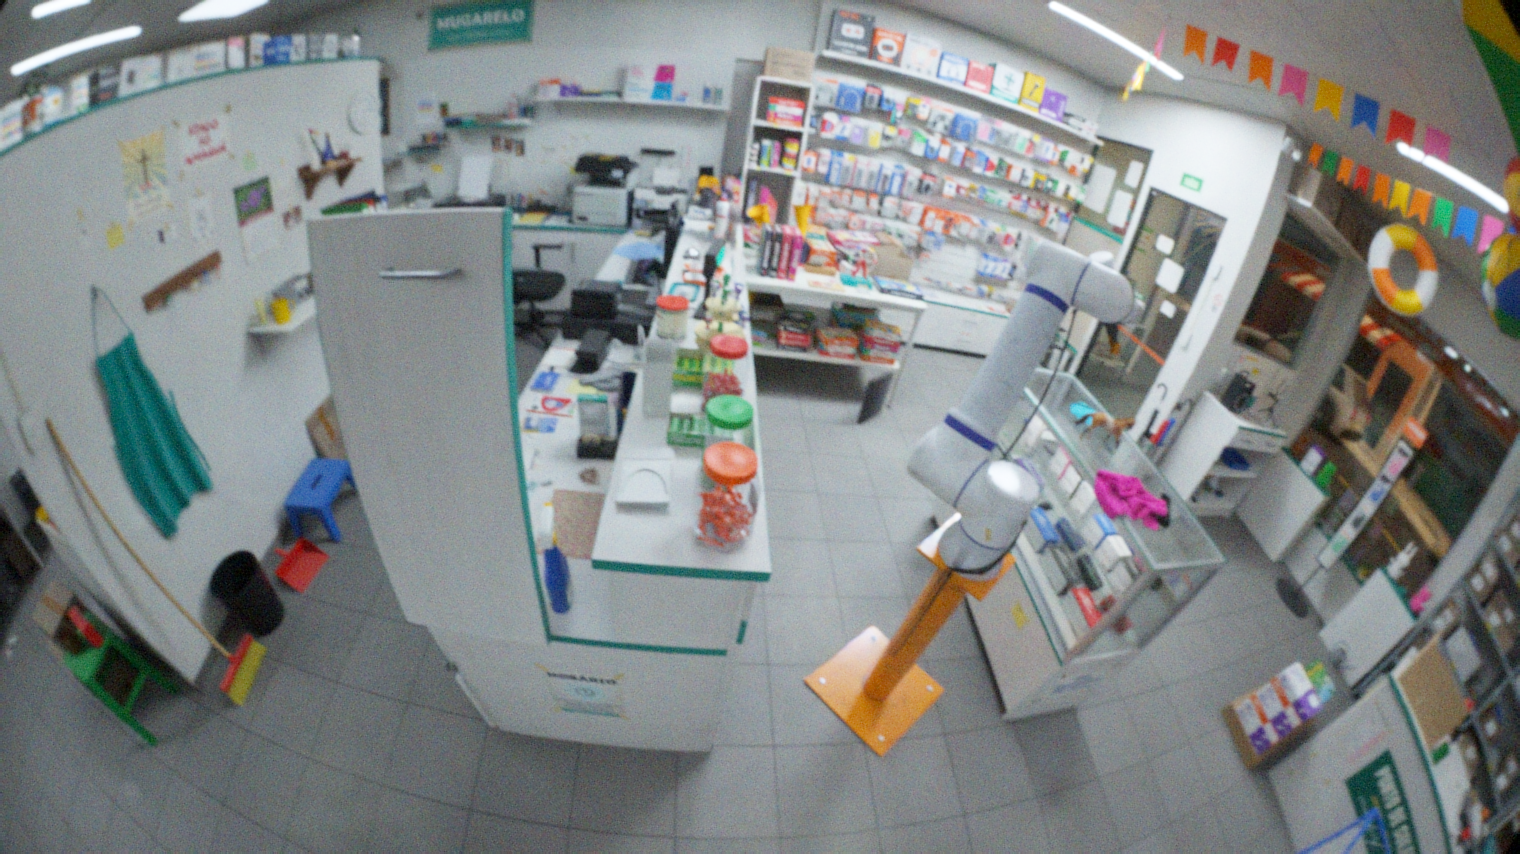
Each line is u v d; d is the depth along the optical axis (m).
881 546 2.467
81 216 0.478
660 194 3.502
